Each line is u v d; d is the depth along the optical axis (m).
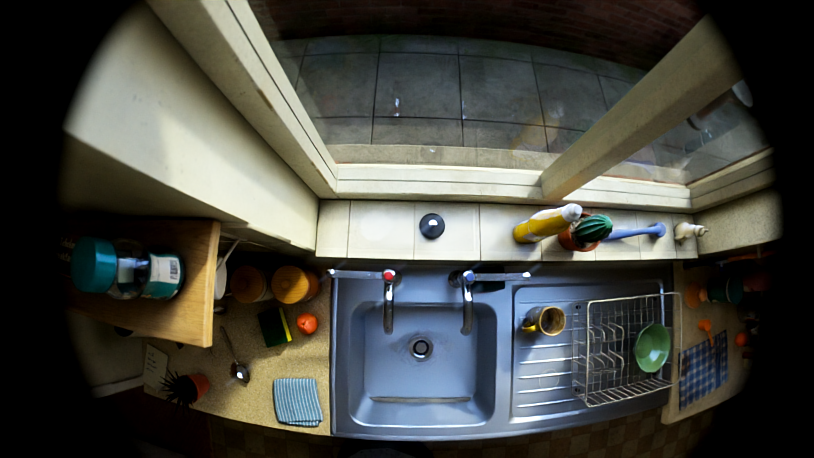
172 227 0.337
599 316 0.808
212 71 0.240
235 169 0.327
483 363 0.871
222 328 0.768
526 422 0.736
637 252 0.671
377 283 0.812
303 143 0.432
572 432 1.524
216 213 0.320
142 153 0.179
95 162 0.153
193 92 0.231
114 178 0.188
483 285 0.784
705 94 0.226
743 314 0.760
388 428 0.729
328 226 0.668
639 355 0.755
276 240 0.480
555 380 0.768
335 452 1.485
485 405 0.801
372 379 0.911
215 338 0.763
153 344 0.746
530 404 0.753
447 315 0.959
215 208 0.296
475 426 0.734
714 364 0.755
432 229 0.661
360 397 0.846
